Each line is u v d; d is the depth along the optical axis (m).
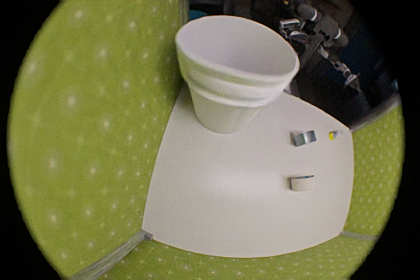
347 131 0.532
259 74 0.405
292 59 0.216
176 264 0.274
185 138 0.514
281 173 0.471
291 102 0.571
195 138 0.514
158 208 0.434
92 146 0.165
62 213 0.074
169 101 0.493
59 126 0.086
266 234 0.397
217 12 2.247
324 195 0.425
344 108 1.442
